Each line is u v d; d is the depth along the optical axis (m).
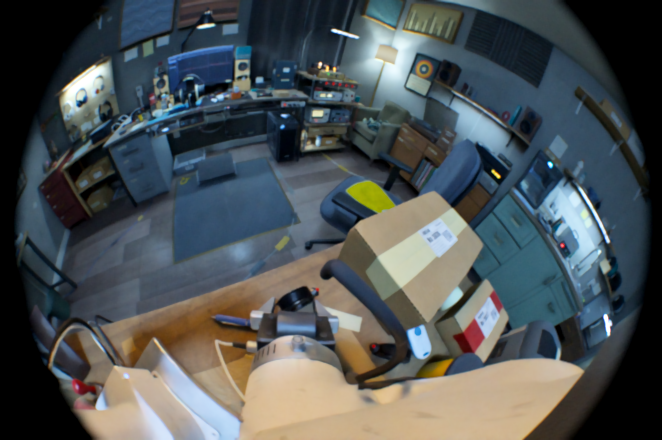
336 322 0.201
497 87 0.994
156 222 1.107
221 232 1.235
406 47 1.596
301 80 1.759
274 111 1.761
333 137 2.095
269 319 0.166
